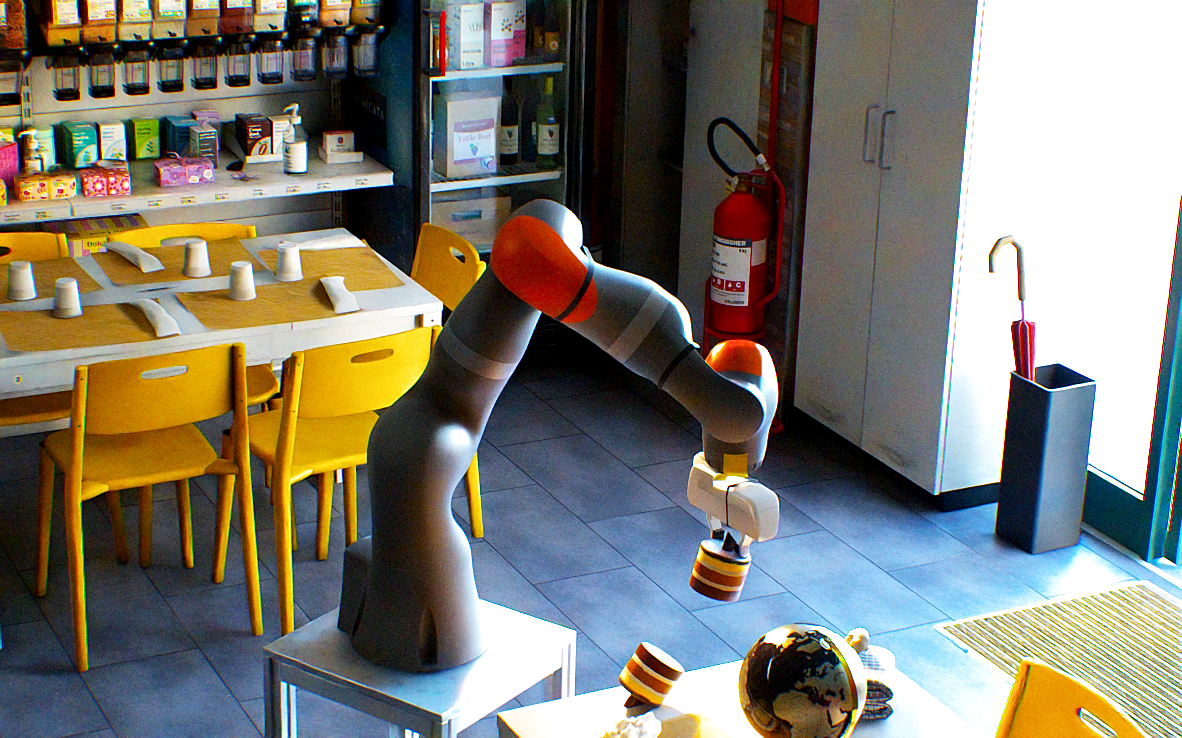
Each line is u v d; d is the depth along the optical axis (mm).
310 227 7502
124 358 5409
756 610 5840
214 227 6213
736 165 7169
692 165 7427
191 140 6990
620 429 6988
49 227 6884
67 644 5562
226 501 5801
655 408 7163
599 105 7912
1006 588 6003
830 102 6602
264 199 7397
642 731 3646
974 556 6186
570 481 6596
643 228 7910
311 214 7489
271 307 5655
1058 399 6056
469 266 6057
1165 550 6183
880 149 6333
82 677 5406
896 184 6353
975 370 6311
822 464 6769
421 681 3807
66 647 5547
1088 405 6117
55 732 5159
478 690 3783
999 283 6246
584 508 6418
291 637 3944
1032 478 6148
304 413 5383
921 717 3784
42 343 5368
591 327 3596
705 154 7339
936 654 5637
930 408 6352
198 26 6706
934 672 5547
